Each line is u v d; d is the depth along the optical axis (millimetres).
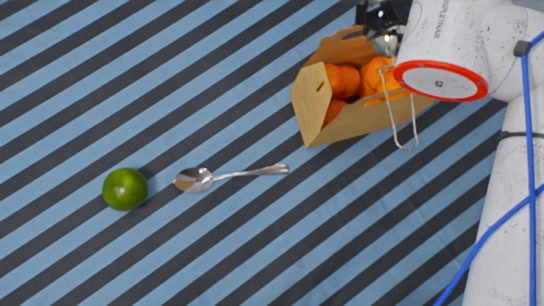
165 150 1114
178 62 1148
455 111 1190
